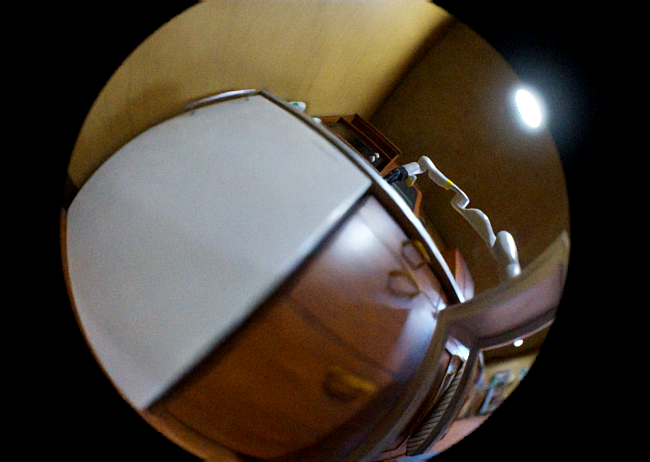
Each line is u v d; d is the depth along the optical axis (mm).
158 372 63
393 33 291
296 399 151
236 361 153
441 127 1095
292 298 233
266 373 161
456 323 242
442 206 1651
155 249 140
